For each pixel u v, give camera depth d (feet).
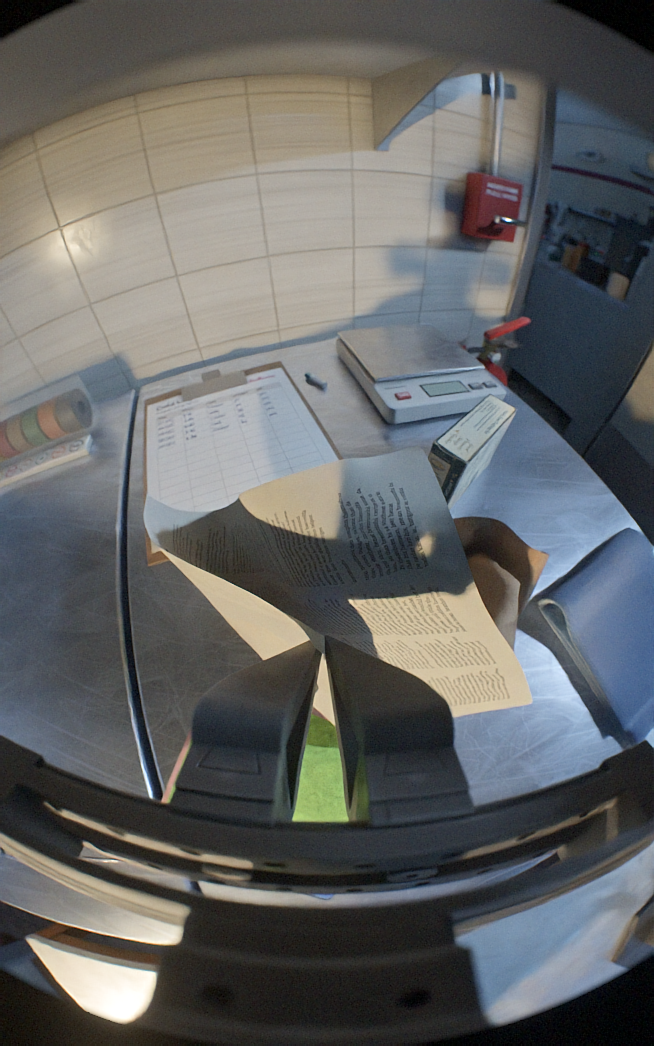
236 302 1.627
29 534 1.086
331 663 0.354
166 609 0.896
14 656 0.778
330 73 0.560
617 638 0.684
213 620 0.874
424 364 1.357
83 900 0.276
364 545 0.455
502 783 0.544
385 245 1.536
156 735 0.672
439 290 1.871
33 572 0.978
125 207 0.976
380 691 0.226
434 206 1.344
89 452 1.343
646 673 0.596
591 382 4.351
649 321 2.631
